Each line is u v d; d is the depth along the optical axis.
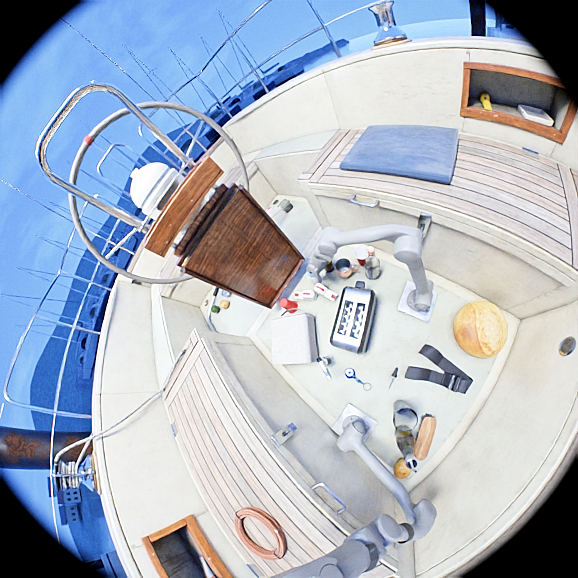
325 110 0.674
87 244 0.431
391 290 0.698
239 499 0.289
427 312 0.559
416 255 0.303
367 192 0.498
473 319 0.401
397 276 0.703
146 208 0.419
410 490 0.306
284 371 0.824
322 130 0.803
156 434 0.483
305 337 0.704
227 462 0.366
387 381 0.565
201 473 0.384
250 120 0.975
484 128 0.260
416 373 0.495
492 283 0.366
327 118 0.714
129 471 0.280
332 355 0.733
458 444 0.300
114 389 0.517
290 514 0.221
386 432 0.477
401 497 0.212
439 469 0.285
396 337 0.615
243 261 0.655
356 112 0.592
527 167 0.173
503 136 0.220
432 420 0.386
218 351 0.648
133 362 0.712
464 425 0.326
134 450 0.361
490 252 0.305
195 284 1.350
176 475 0.375
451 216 0.329
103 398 0.442
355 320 0.665
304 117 0.777
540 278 0.185
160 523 0.180
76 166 0.291
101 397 0.439
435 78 0.252
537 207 0.156
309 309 0.890
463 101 0.246
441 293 0.566
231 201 0.505
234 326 1.139
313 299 0.870
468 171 0.302
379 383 0.579
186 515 0.249
